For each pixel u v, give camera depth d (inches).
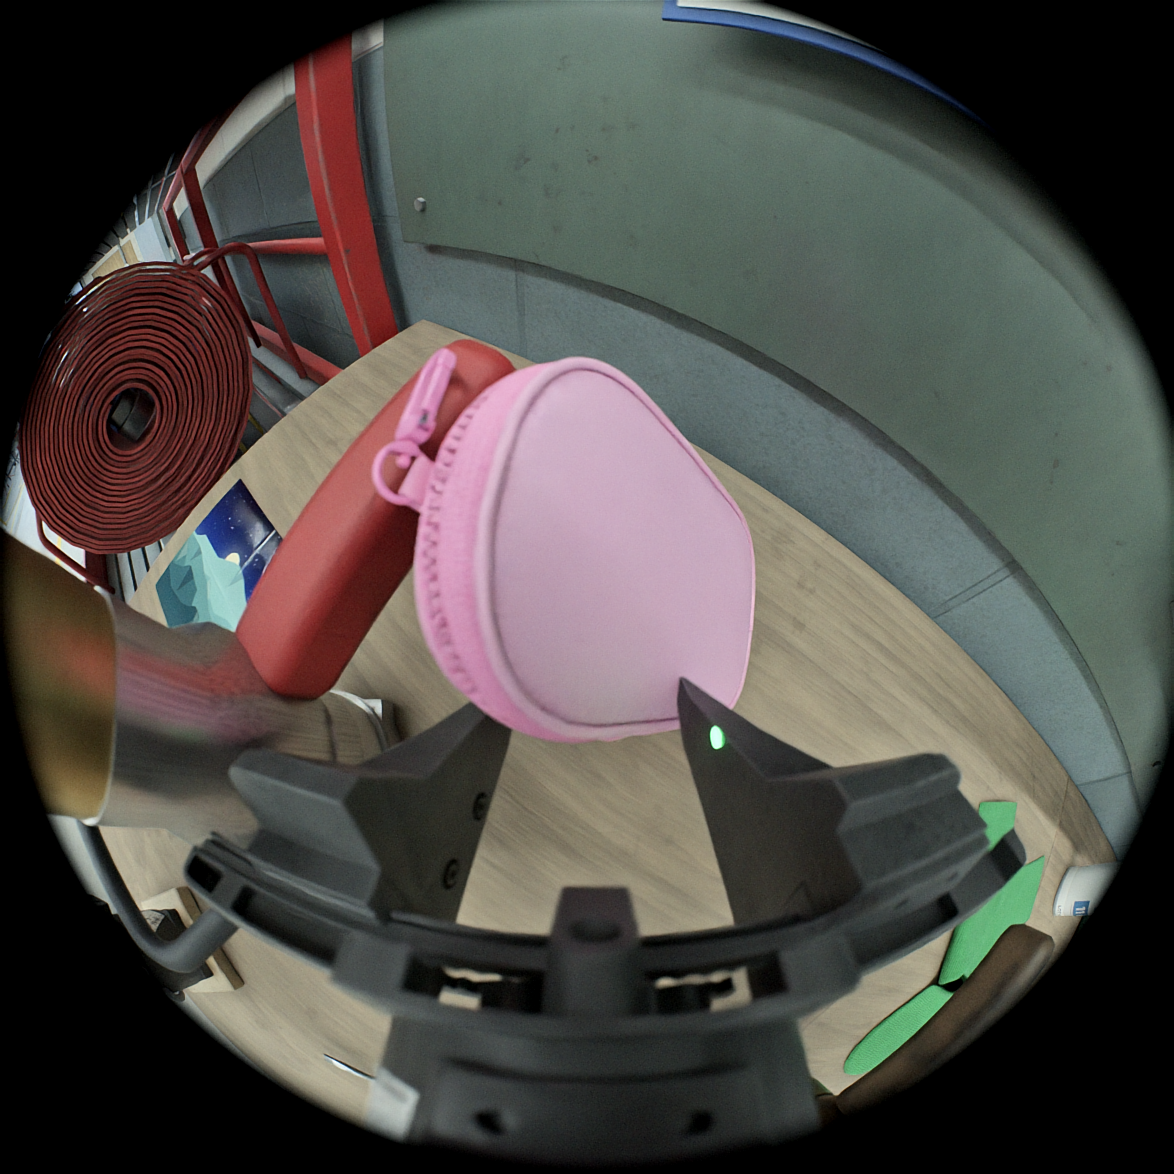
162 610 7.13
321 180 5.95
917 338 4.44
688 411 10.33
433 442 3.68
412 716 7.20
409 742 3.03
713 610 5.51
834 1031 3.88
